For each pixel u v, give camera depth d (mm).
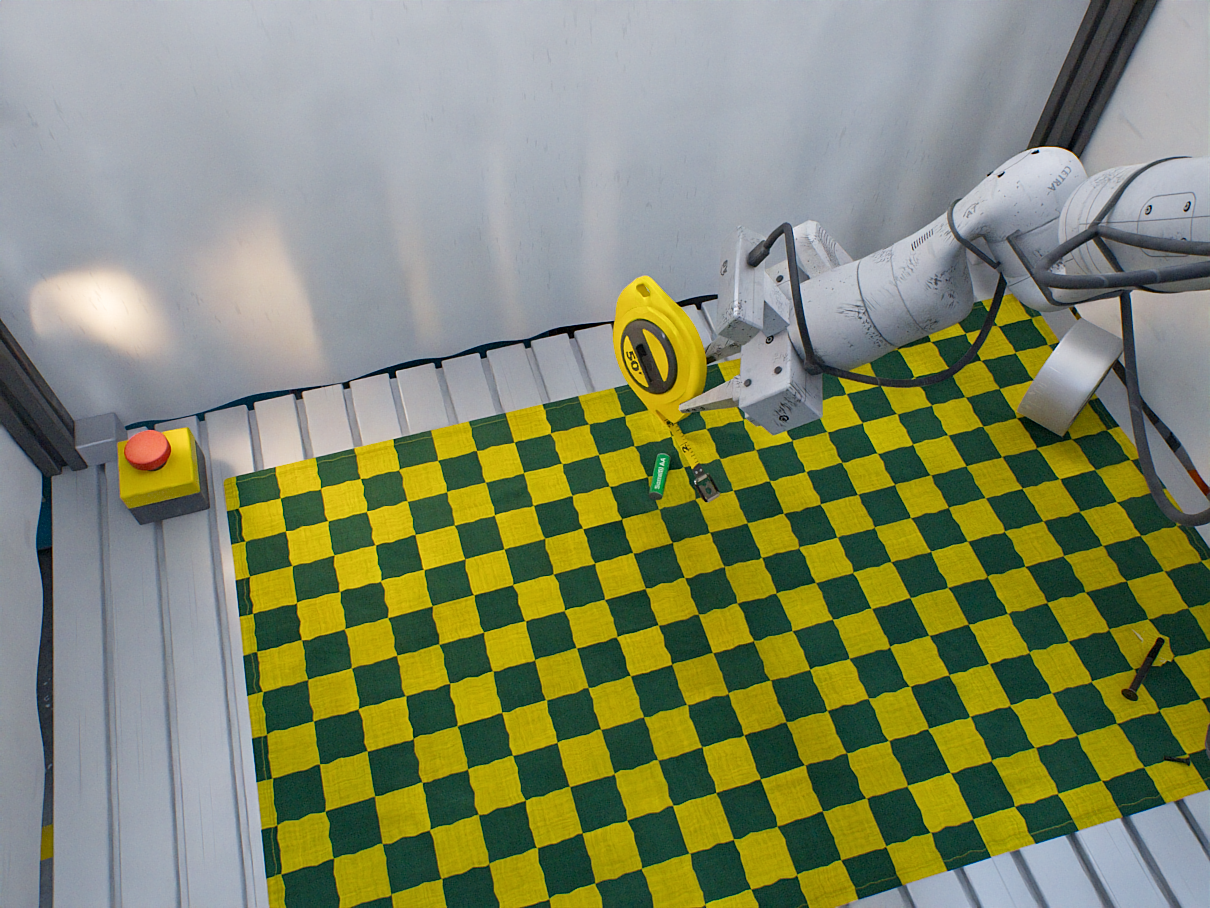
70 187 879
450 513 1072
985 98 1109
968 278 744
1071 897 877
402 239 1033
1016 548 1054
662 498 1084
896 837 900
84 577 1032
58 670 979
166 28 799
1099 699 969
